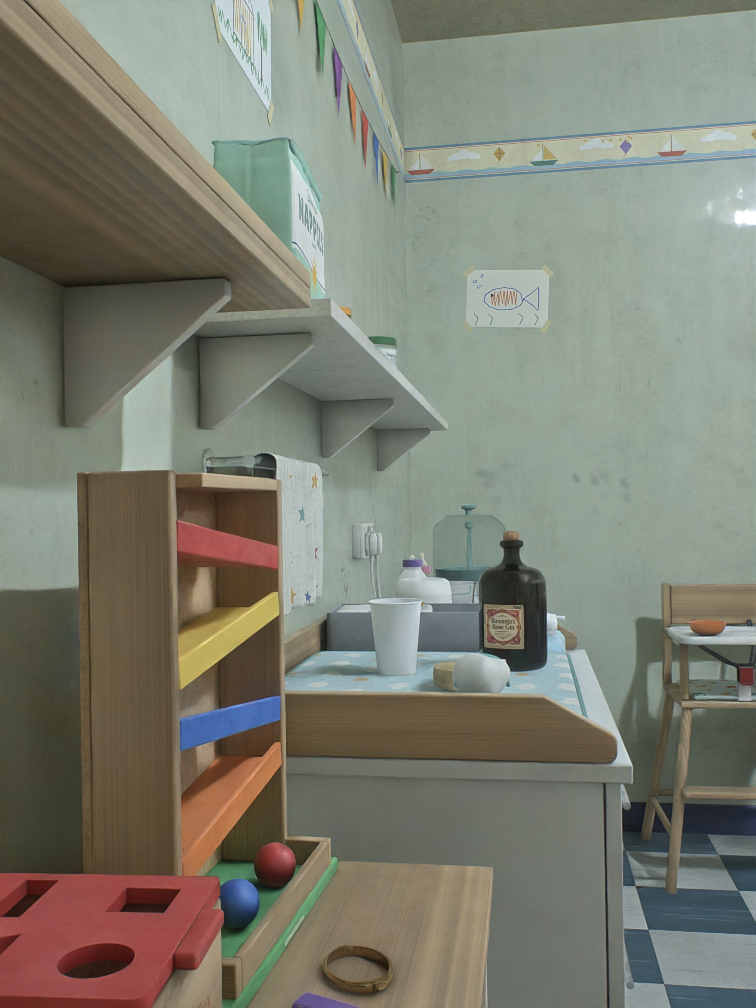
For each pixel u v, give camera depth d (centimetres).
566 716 105.8
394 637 143.8
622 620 339.1
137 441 104.6
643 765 338.0
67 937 53.4
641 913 269.8
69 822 87.7
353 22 247.2
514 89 345.1
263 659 94.9
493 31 343.8
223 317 114.1
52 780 84.7
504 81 345.7
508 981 107.8
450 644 174.9
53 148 54.6
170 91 116.4
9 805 77.6
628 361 338.8
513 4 325.6
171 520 69.5
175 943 52.4
